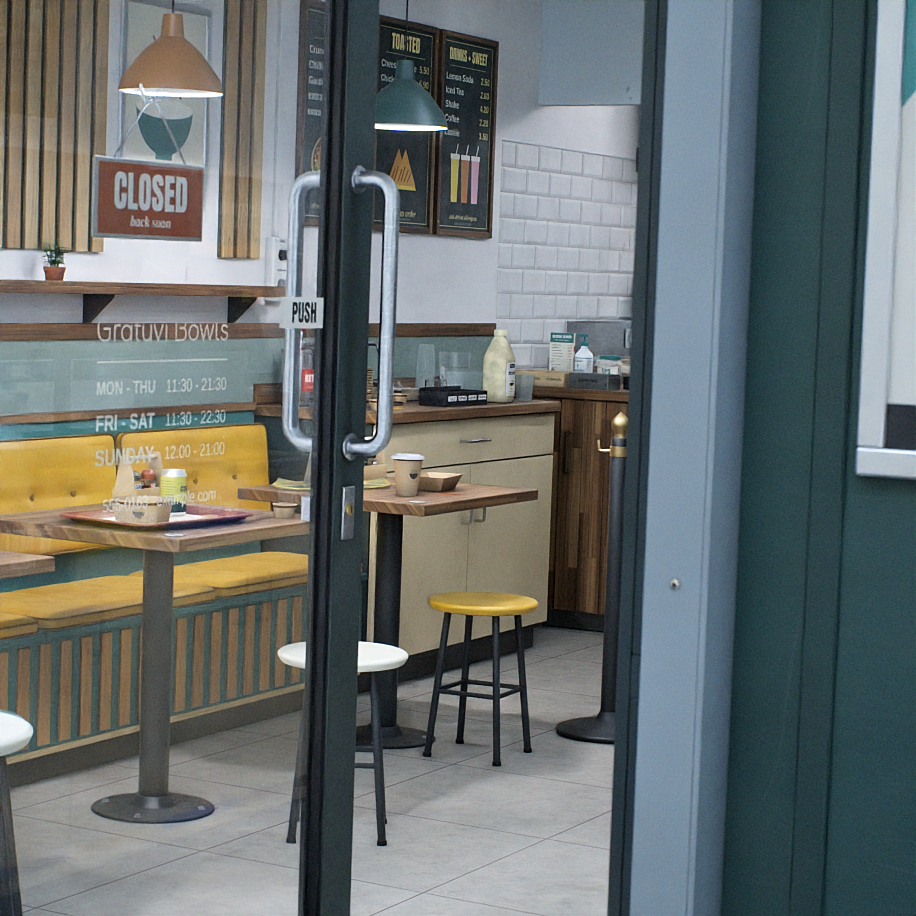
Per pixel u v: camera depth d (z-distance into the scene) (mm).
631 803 2064
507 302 8952
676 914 1960
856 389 1925
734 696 1995
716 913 2001
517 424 8058
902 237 1893
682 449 1935
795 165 1942
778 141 1948
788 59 1940
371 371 7850
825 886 1962
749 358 1972
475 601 6392
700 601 1934
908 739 1918
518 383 8864
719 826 1993
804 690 1956
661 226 1934
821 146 1929
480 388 8805
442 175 8404
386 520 6549
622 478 6735
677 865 1957
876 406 1905
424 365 8412
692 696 1942
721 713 1978
